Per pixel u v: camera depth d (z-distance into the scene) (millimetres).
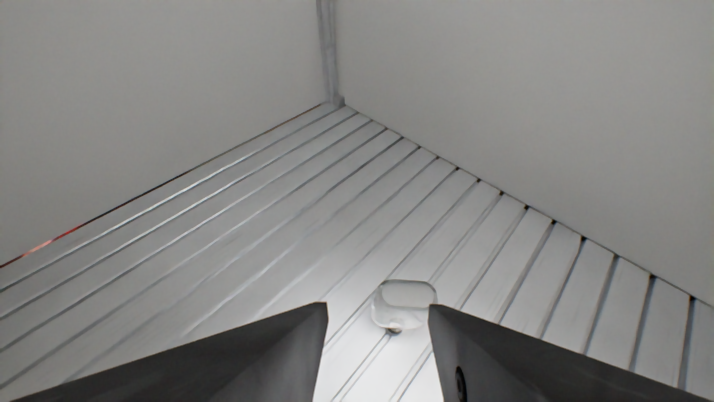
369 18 597
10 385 366
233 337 57
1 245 462
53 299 440
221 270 488
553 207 547
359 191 604
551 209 553
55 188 473
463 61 507
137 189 575
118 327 415
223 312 432
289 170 647
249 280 470
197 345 51
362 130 751
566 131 453
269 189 603
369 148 701
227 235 532
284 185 612
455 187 616
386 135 738
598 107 405
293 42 655
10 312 430
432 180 630
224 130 648
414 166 660
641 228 457
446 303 447
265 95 678
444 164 666
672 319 436
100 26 408
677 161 378
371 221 551
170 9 456
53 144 441
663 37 324
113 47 431
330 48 719
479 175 631
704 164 361
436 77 565
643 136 388
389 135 738
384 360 392
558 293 473
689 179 380
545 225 552
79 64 413
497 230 542
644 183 419
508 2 409
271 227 538
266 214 558
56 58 393
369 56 658
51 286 454
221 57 555
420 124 668
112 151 505
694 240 416
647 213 439
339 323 424
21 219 463
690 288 457
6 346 400
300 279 482
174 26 472
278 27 608
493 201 607
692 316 443
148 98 502
